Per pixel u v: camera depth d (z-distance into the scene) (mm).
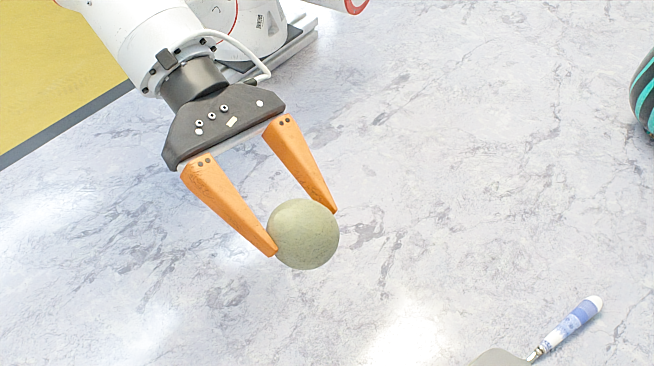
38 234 791
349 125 952
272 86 1013
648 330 717
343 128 946
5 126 2111
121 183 856
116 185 853
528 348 697
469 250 791
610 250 796
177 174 871
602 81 1045
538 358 689
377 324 713
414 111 979
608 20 1179
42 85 2269
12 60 2369
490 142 933
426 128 951
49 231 795
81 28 2531
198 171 535
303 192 853
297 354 685
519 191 864
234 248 784
